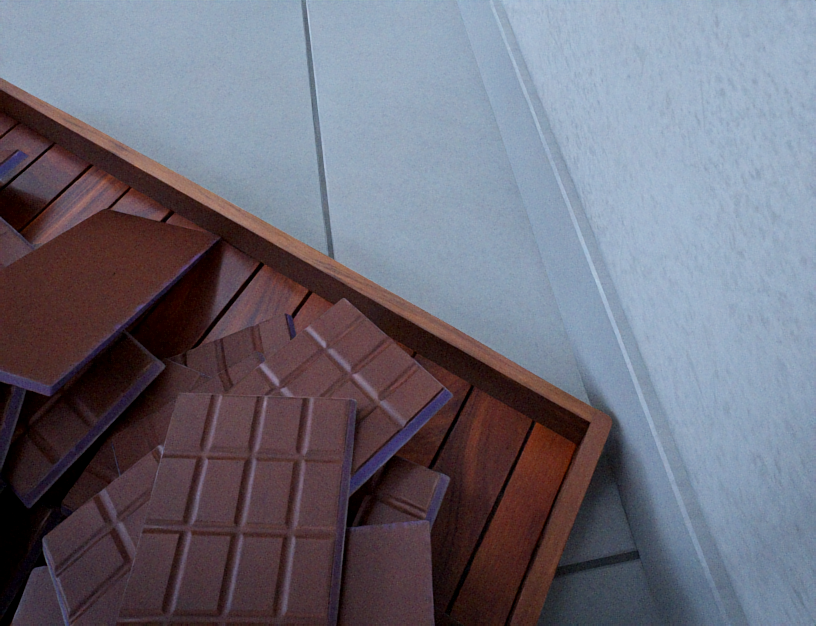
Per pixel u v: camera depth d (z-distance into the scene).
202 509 0.277
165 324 0.409
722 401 0.264
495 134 0.518
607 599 0.331
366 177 0.491
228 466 0.288
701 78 0.255
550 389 0.356
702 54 0.252
